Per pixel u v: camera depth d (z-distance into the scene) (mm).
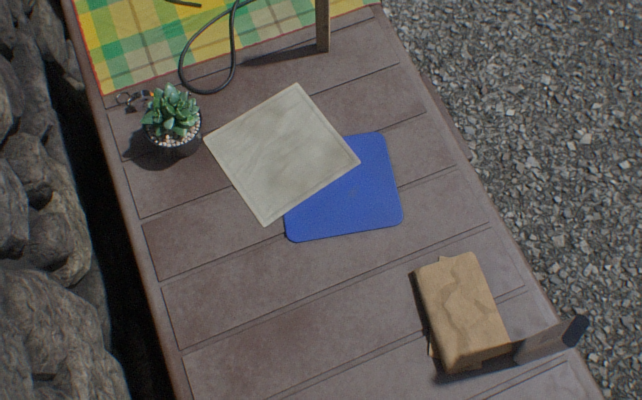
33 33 1228
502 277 811
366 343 776
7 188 714
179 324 789
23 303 650
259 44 973
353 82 945
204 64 958
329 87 939
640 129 1525
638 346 1306
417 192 863
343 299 800
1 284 601
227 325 788
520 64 1611
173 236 839
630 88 1577
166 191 868
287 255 826
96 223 1154
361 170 875
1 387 517
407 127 908
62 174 982
